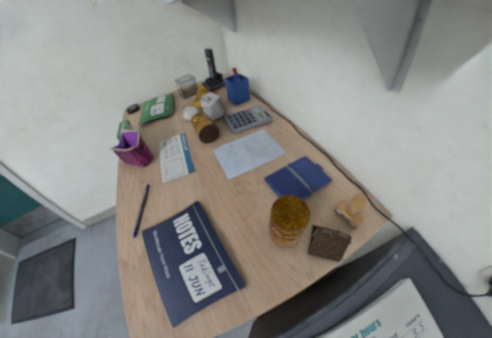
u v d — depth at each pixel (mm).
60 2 385
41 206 1041
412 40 174
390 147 290
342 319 205
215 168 472
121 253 336
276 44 475
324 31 312
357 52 272
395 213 321
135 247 344
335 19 275
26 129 584
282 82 538
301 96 484
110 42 583
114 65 651
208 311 258
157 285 282
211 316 253
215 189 427
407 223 296
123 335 691
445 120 178
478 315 132
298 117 541
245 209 384
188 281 278
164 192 436
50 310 724
